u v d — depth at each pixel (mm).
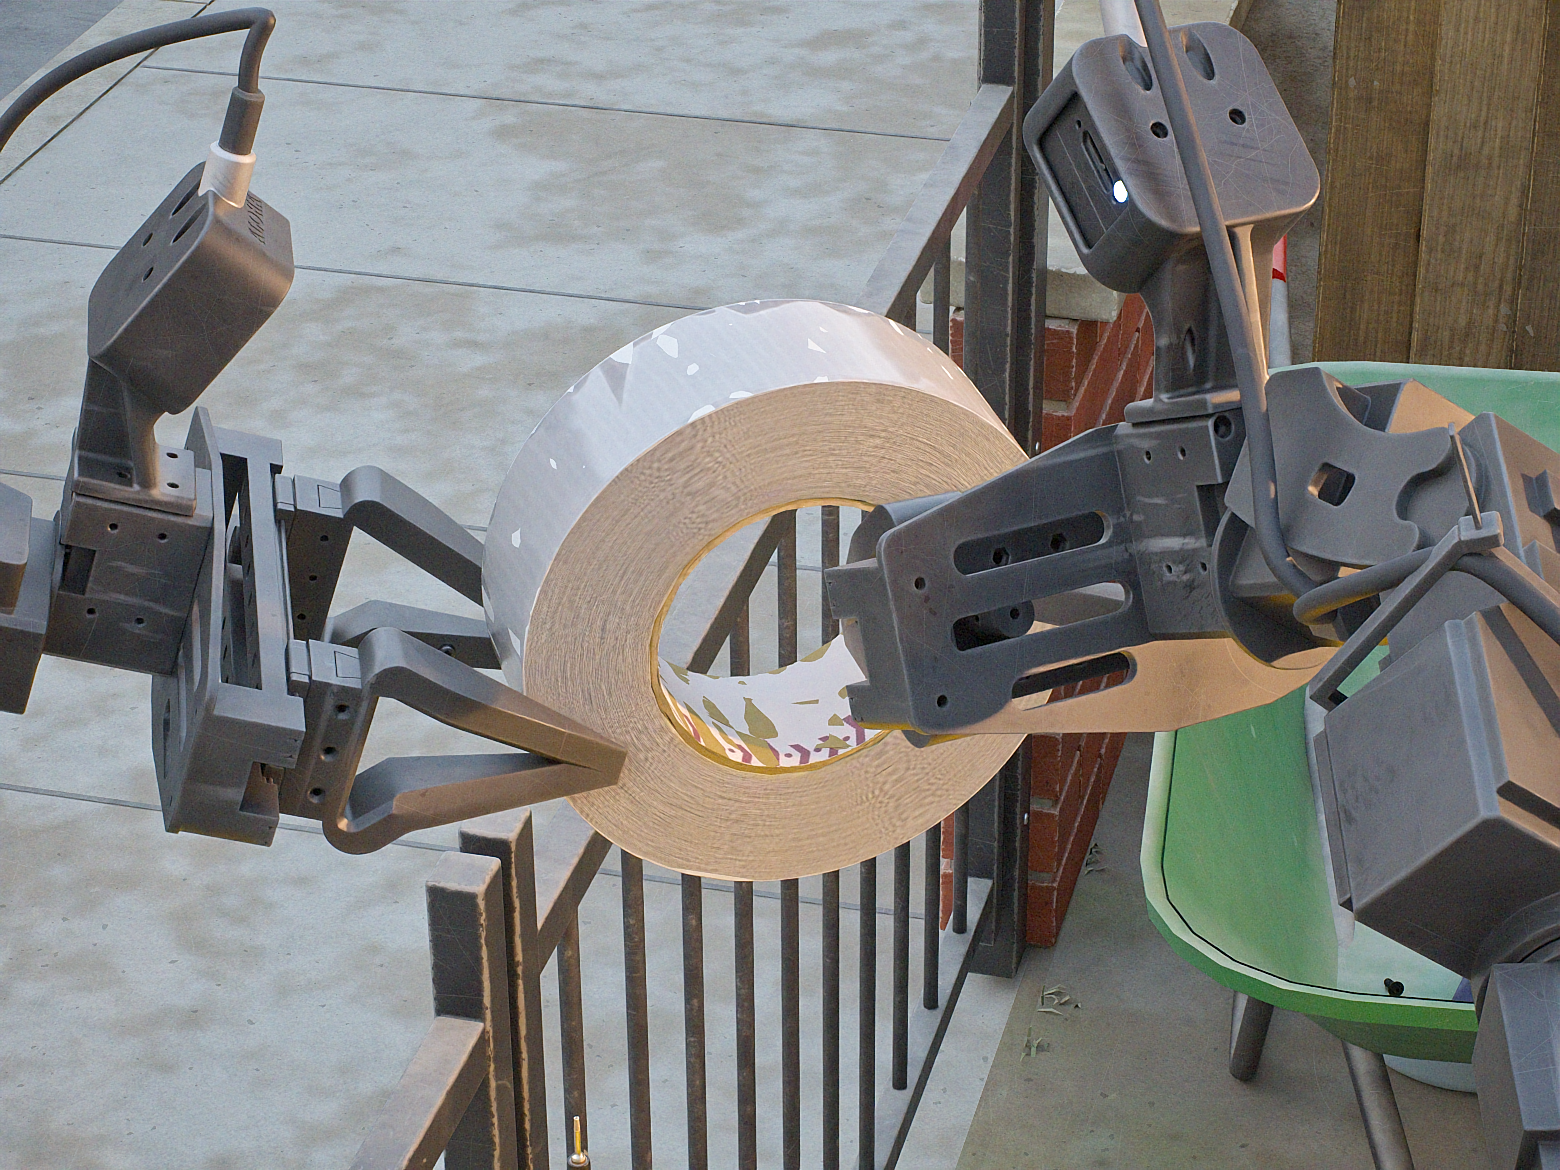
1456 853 578
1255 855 2427
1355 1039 2311
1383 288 3654
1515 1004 578
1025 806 2994
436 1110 1555
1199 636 737
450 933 1591
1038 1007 3019
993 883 2962
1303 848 2575
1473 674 593
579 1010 1786
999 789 2920
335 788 858
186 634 869
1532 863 580
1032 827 3033
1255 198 720
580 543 868
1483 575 605
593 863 1753
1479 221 3592
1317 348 3697
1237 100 730
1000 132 2585
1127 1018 3005
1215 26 737
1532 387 2767
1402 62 3534
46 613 847
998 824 2937
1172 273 720
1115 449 747
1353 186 3605
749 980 2154
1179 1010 3014
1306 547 677
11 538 844
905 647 720
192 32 826
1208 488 727
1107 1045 2972
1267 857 2460
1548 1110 563
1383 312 3667
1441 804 582
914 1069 2733
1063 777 3022
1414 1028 2193
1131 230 712
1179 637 743
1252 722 2541
